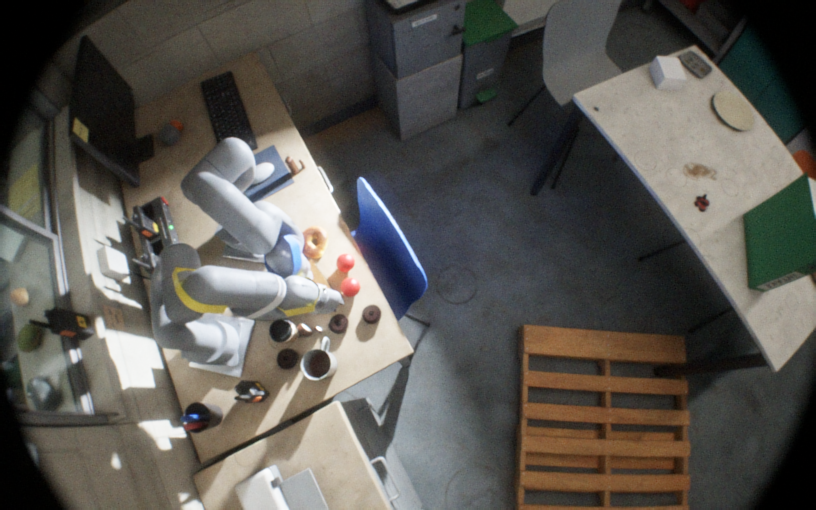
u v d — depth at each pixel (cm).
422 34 155.2
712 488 152.9
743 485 151.5
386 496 101.6
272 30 150.8
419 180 208.2
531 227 197.2
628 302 182.8
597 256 190.9
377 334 108.7
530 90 226.0
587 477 149.1
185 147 132.4
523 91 225.8
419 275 111.6
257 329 110.3
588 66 175.2
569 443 153.8
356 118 223.0
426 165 211.1
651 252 190.6
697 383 168.8
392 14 144.5
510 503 156.8
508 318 182.6
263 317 82.4
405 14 144.3
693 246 114.9
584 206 200.0
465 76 194.9
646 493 154.8
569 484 148.6
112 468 70.1
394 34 148.0
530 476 150.4
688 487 144.9
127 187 128.1
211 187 68.7
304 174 126.4
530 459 160.8
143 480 77.1
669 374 160.2
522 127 217.3
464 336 180.5
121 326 97.5
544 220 198.2
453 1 146.6
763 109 201.6
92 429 70.4
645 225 195.5
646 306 181.8
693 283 184.5
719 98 131.5
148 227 111.8
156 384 100.8
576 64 174.3
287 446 96.1
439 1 146.3
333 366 101.3
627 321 179.9
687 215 117.3
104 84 110.8
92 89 102.4
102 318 91.3
